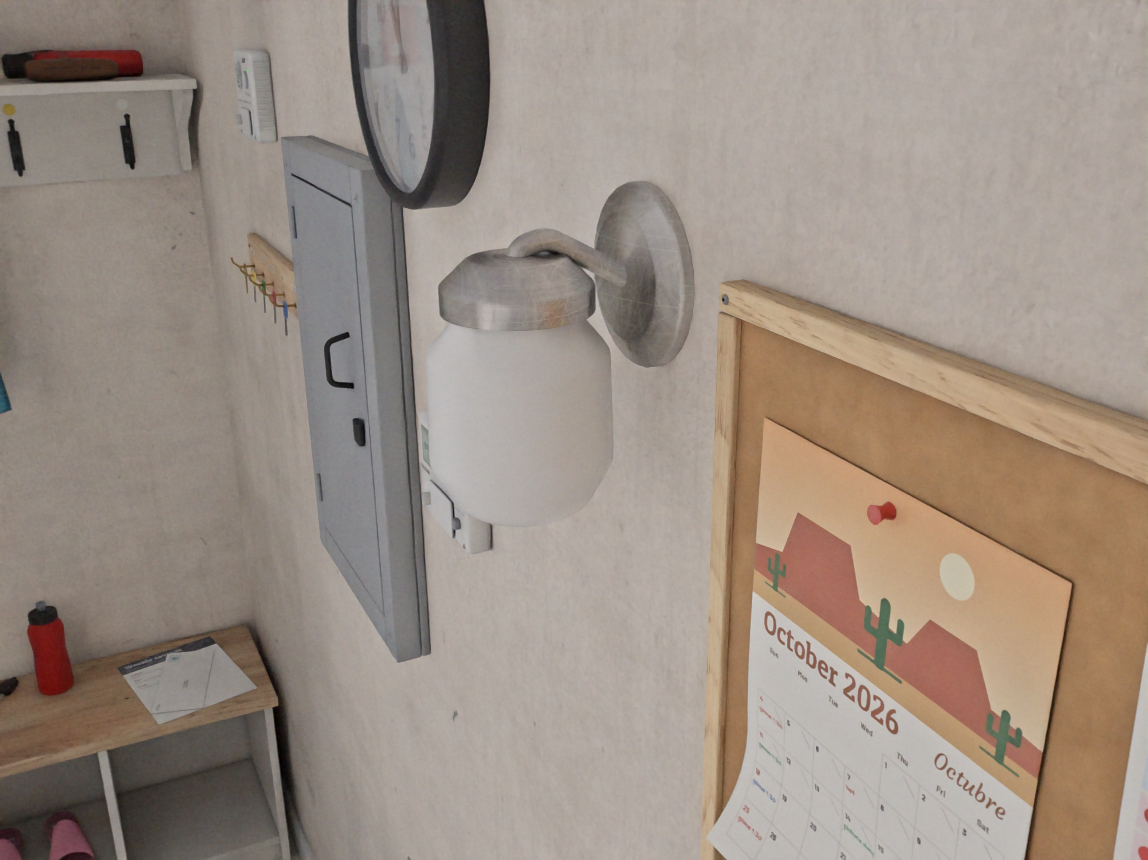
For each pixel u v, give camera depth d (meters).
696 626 0.727
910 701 0.520
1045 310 0.433
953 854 0.511
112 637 2.618
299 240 1.412
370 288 1.155
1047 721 0.446
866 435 0.521
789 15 0.543
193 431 2.553
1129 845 0.419
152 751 2.729
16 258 2.287
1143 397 0.400
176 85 2.115
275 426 2.046
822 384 0.545
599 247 0.728
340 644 1.824
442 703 1.318
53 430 2.420
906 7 0.473
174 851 2.536
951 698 0.495
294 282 1.606
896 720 0.532
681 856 0.802
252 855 2.581
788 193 0.566
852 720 0.564
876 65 0.494
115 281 2.383
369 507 1.305
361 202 1.126
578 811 0.973
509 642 1.065
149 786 2.749
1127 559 0.401
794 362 0.562
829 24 0.518
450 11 0.861
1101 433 0.397
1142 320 0.395
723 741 0.691
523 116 0.842
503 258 0.660
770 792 0.647
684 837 0.793
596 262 0.686
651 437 0.740
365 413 1.249
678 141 0.651
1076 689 0.432
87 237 2.333
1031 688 0.451
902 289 0.503
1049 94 0.415
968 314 0.469
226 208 2.146
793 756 0.621
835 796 0.590
